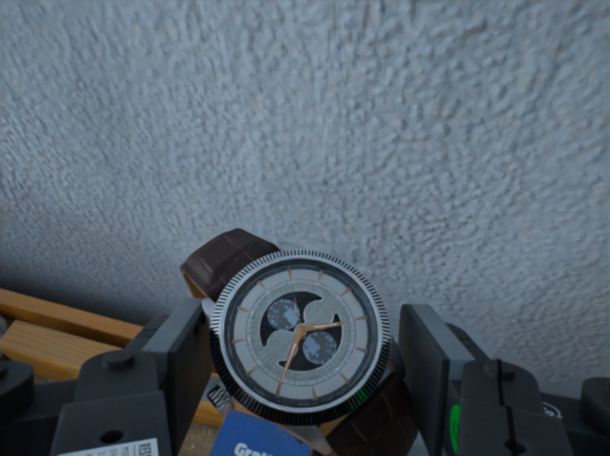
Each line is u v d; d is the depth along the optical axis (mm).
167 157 314
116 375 76
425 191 270
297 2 207
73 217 407
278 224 332
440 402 90
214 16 225
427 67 214
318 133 259
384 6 197
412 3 194
